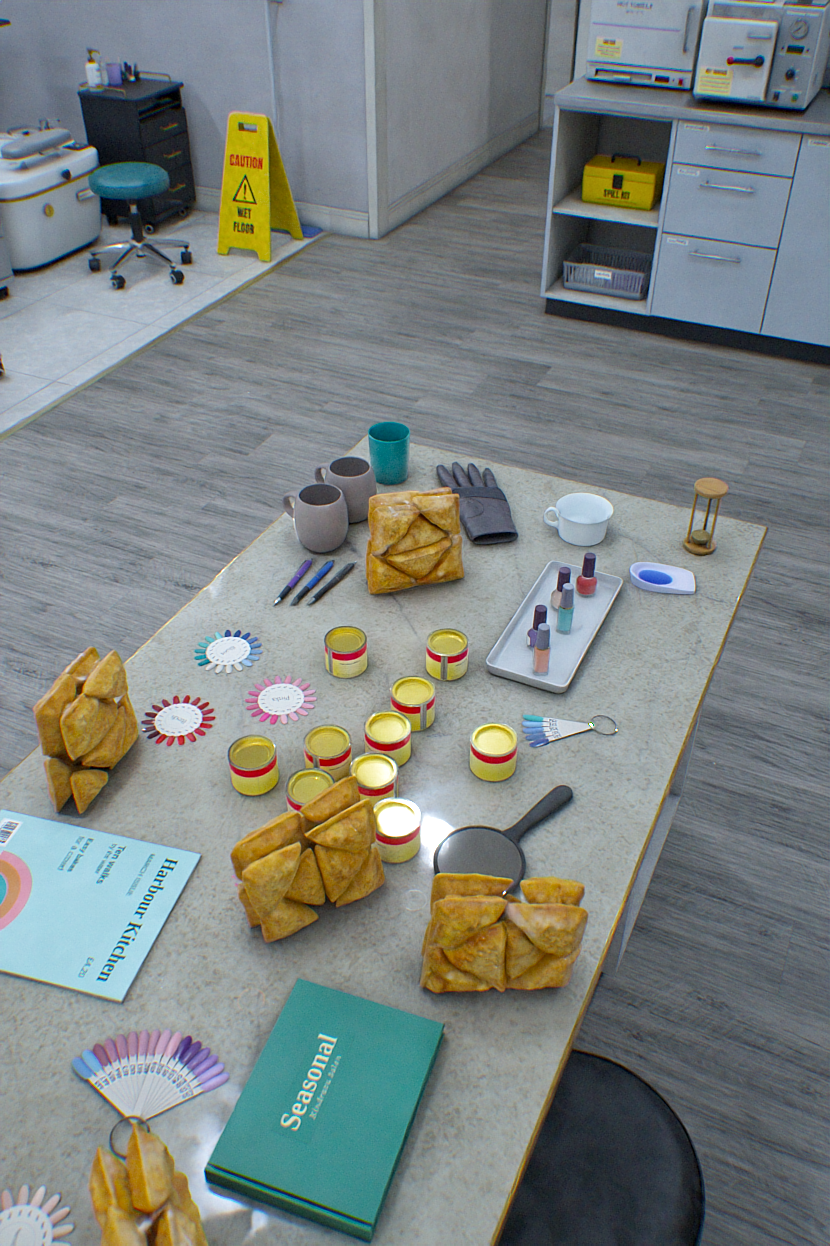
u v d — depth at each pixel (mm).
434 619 1711
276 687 1577
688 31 3964
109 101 5070
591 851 1344
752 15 3717
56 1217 996
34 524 3326
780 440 3789
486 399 4019
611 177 4288
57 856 1323
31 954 1213
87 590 3060
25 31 5584
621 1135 1390
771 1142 1837
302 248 5276
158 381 4115
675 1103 1889
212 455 3672
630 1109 1417
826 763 2546
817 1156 1819
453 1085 1102
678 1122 1419
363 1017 1136
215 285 4891
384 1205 1009
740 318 4251
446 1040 1141
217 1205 1008
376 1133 1039
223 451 3694
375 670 1612
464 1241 985
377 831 1299
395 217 5504
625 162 4351
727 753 2569
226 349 4349
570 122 4249
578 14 7493
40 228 4882
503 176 6263
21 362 4237
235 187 5056
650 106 3928
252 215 5074
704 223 4103
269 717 1530
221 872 1313
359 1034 1121
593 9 4058
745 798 2456
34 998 1176
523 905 1095
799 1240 1714
